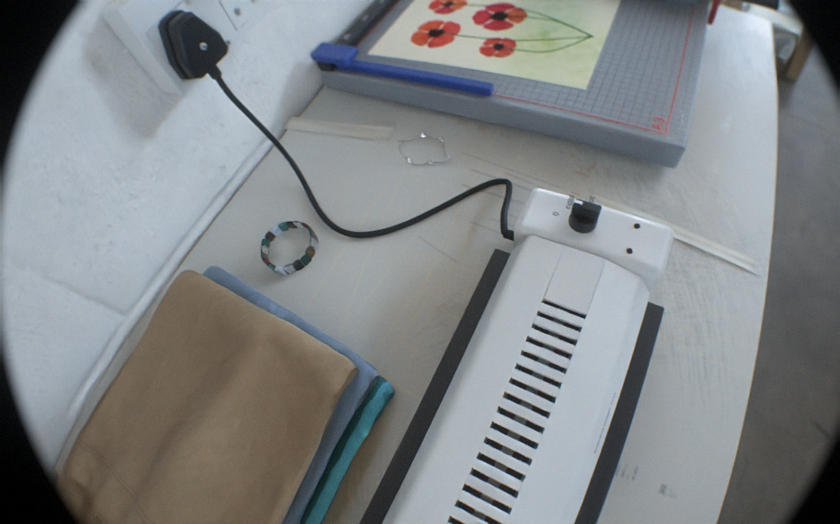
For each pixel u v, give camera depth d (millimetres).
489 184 420
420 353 351
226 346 349
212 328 361
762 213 356
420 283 384
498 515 220
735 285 329
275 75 496
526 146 444
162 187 413
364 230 426
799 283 1058
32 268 309
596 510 244
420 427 290
